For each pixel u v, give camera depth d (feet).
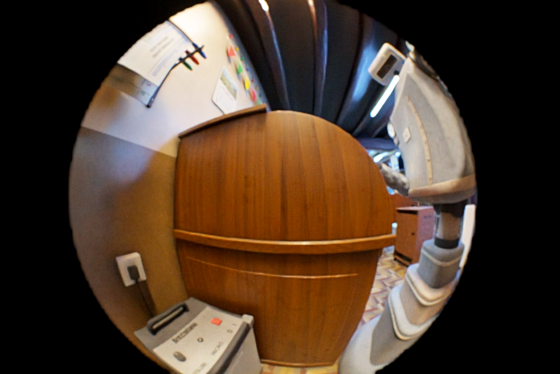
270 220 1.047
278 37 2.721
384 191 0.837
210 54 1.546
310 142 1.006
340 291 0.850
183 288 1.264
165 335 0.394
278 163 1.059
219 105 2.235
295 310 0.925
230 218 1.134
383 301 1.856
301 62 4.153
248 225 1.089
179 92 1.224
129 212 0.775
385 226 0.816
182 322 0.651
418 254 2.406
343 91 5.645
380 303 1.842
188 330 0.576
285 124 1.065
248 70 3.457
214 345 0.500
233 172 1.153
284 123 1.068
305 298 0.917
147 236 0.955
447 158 0.317
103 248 0.396
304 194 0.997
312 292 0.908
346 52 2.948
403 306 0.598
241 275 1.066
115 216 0.608
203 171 1.243
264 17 1.485
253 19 1.692
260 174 1.090
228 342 0.567
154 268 0.942
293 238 0.996
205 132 1.283
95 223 0.360
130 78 0.286
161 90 0.922
